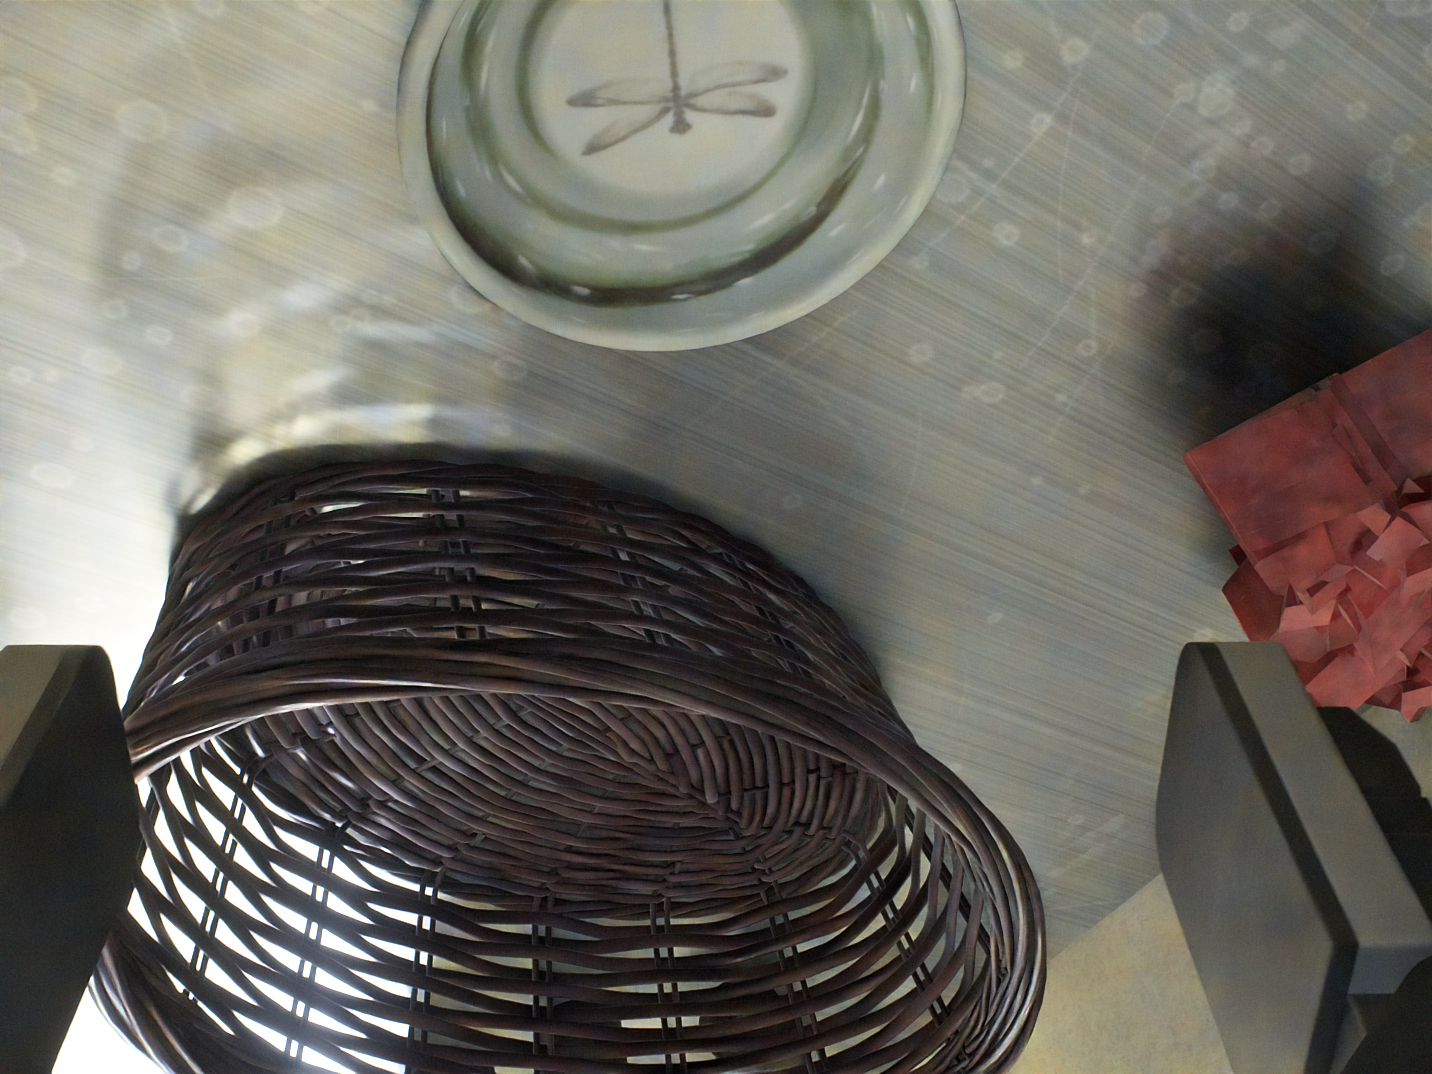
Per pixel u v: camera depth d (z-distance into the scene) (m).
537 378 0.362
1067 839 0.518
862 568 0.420
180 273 0.329
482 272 0.313
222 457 0.361
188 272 0.329
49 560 0.372
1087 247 0.364
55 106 0.301
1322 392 0.368
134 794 0.147
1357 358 0.400
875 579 0.423
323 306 0.340
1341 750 0.133
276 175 0.318
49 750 0.128
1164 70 0.337
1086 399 0.394
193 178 0.316
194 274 0.330
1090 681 0.467
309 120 0.312
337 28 0.301
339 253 0.332
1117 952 0.732
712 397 0.374
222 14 0.295
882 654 0.443
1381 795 0.129
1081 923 0.553
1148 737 0.489
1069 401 0.394
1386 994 0.110
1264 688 0.133
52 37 0.293
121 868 0.144
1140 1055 0.706
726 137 0.320
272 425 0.358
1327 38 0.338
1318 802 0.121
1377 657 0.391
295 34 0.300
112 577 0.379
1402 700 0.425
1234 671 0.135
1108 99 0.339
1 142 0.304
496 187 0.314
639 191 0.324
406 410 0.361
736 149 0.322
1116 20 0.327
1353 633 0.391
